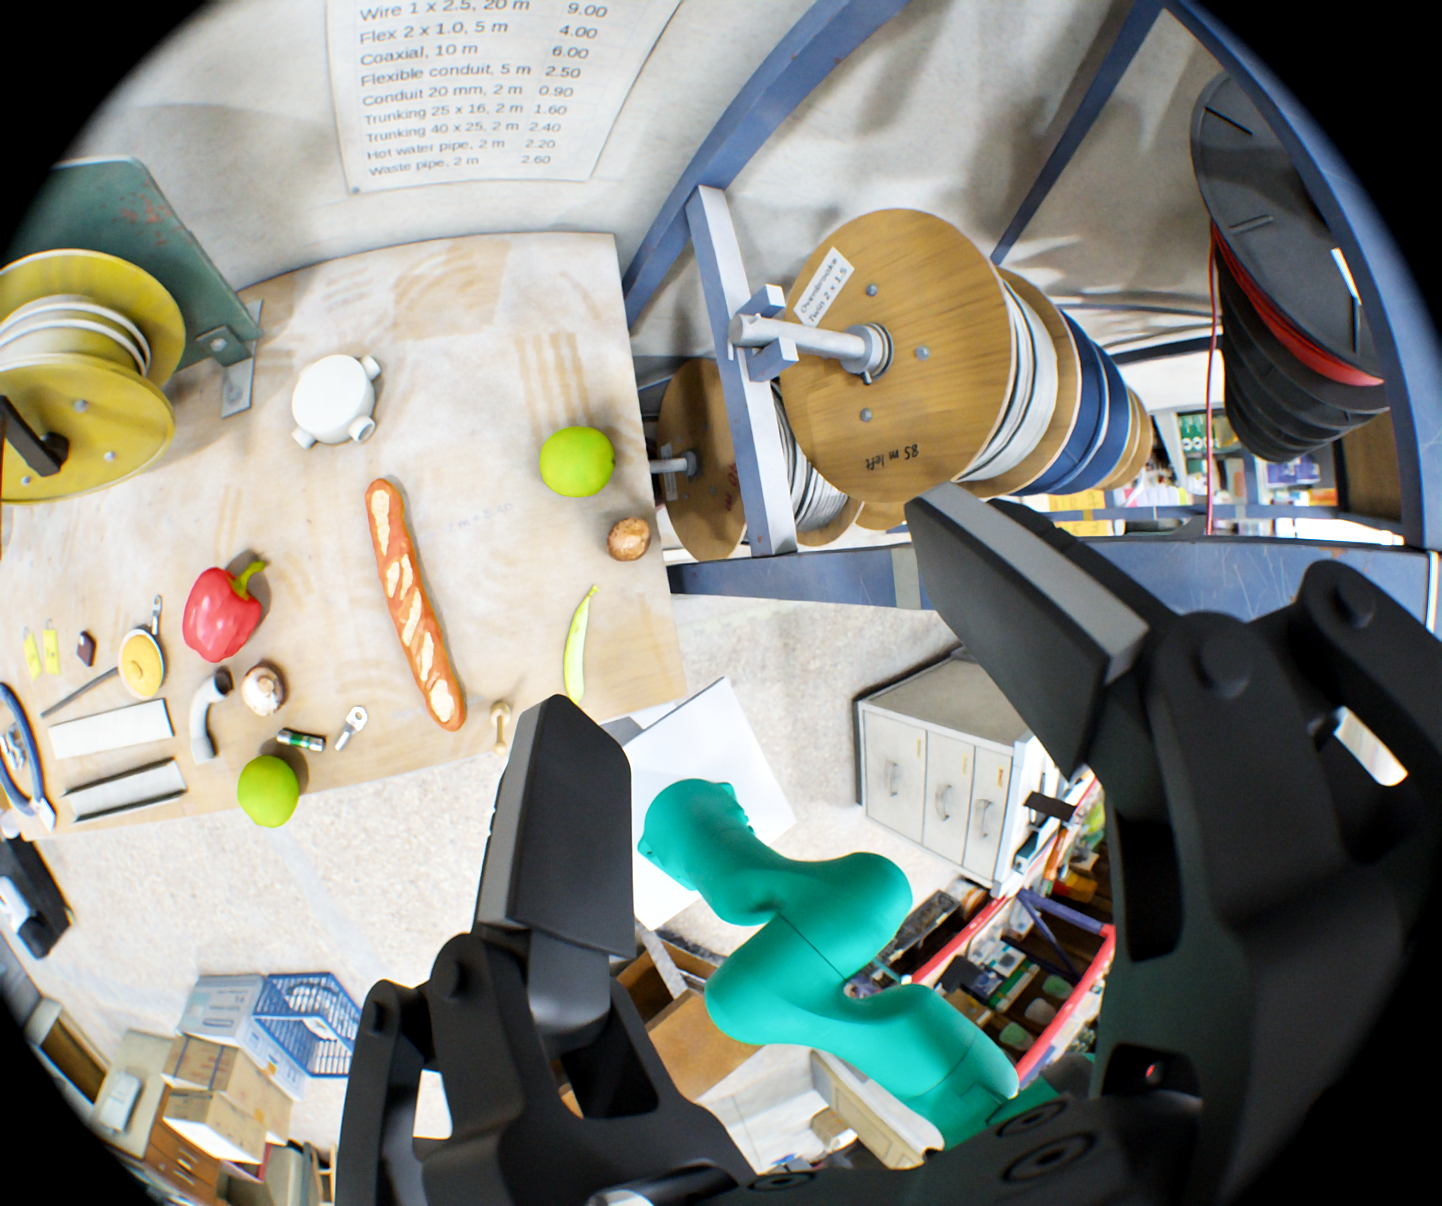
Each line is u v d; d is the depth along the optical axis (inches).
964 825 49.50
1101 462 19.52
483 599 15.73
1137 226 10.11
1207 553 3.46
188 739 9.87
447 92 5.50
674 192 12.79
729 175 11.16
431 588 14.81
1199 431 39.83
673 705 55.47
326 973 35.28
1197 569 3.66
